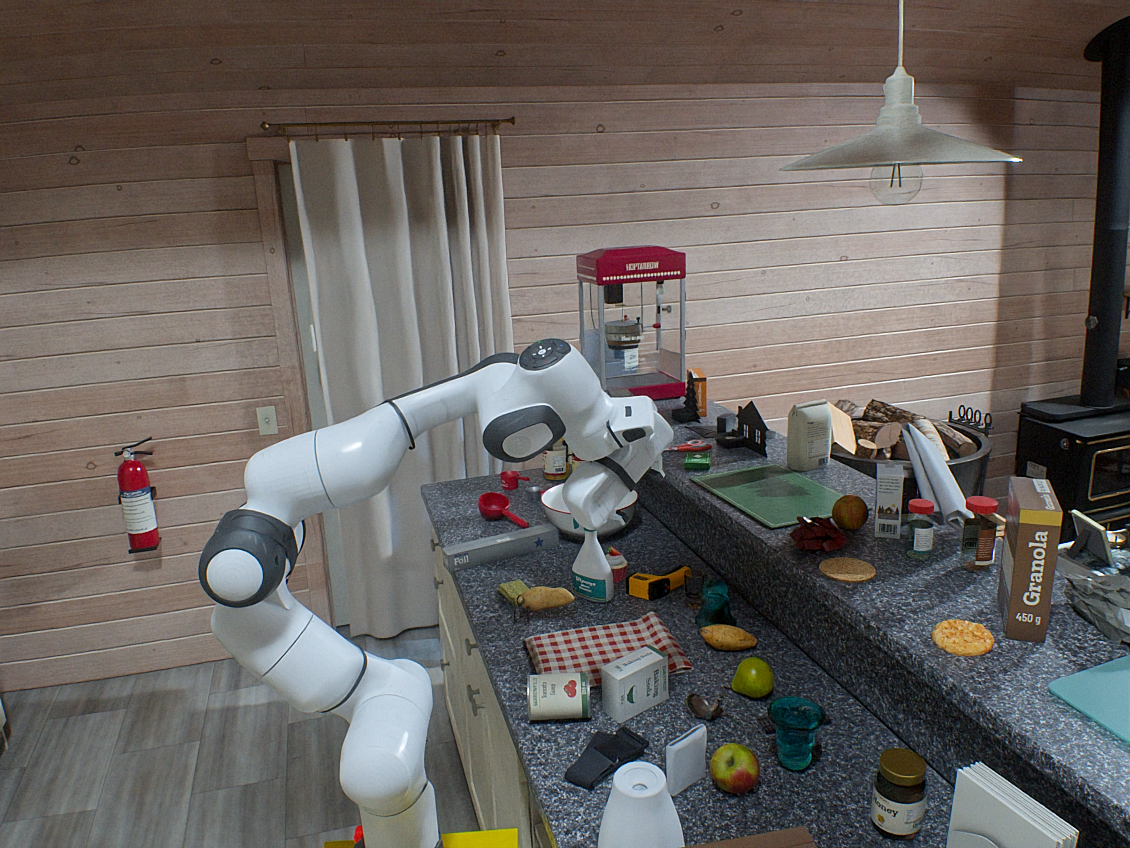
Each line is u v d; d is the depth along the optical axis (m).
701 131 3.550
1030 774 1.113
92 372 3.106
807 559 1.626
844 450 3.589
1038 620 1.285
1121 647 1.257
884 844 1.170
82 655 3.331
